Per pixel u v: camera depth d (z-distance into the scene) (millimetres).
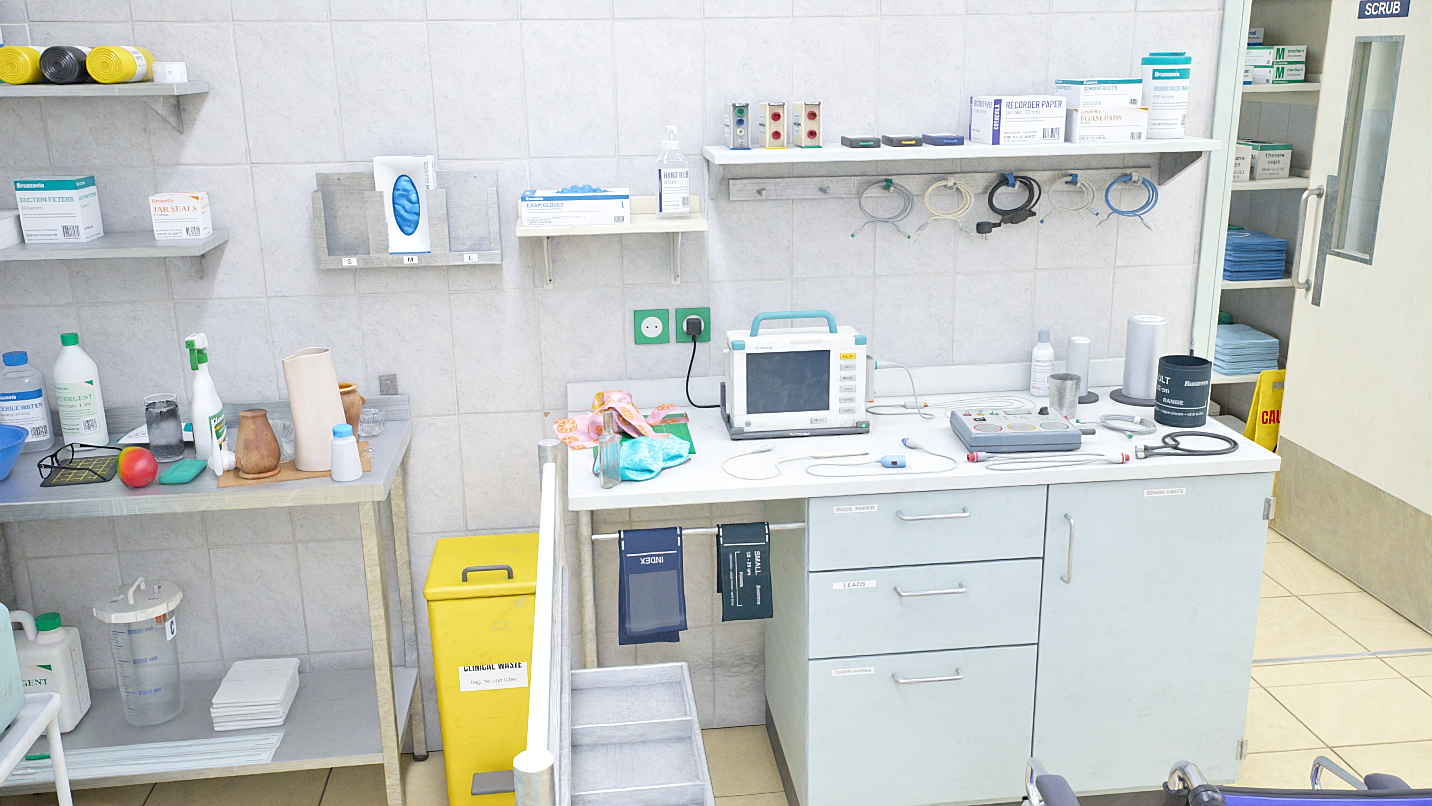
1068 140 2769
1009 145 2699
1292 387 4345
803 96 2822
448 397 2912
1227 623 2669
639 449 2547
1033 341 3058
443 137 2748
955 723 2654
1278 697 3370
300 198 2746
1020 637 2616
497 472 2978
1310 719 3260
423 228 2728
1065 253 3005
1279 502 4459
